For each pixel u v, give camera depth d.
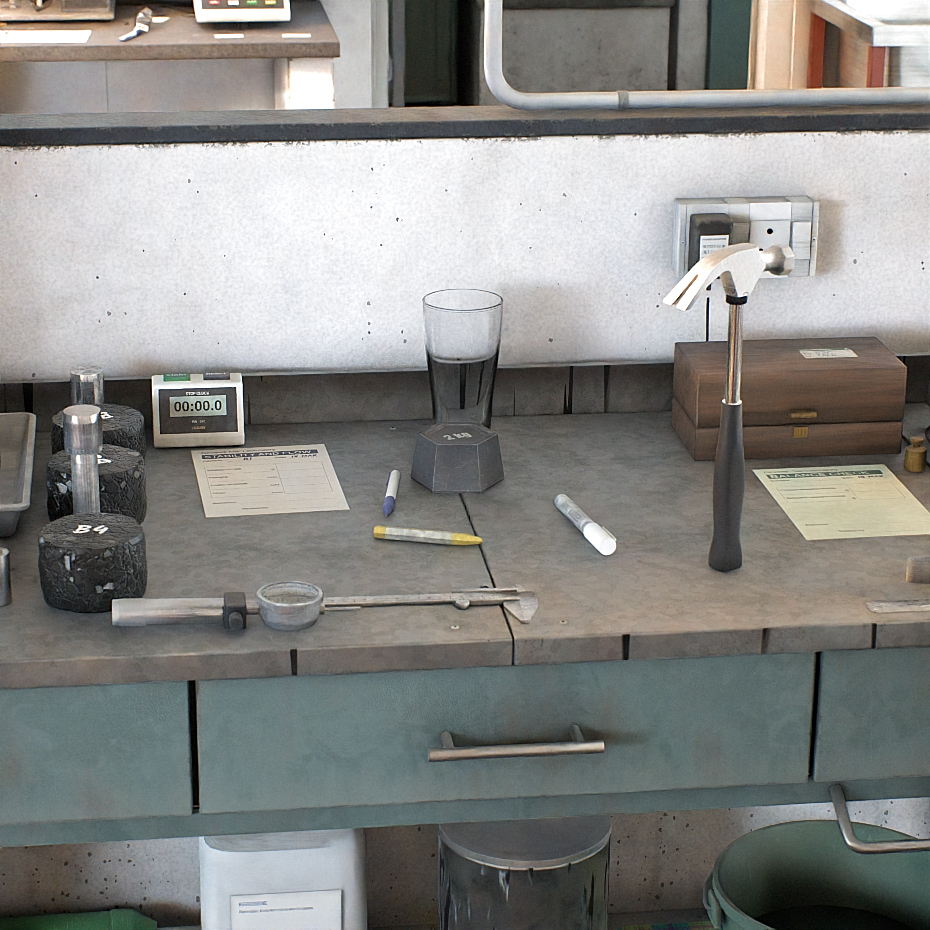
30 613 2.178
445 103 8.641
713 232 2.641
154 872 2.909
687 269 2.692
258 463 2.570
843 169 2.720
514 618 2.175
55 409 2.659
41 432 2.666
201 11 5.288
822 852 2.677
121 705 2.121
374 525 2.398
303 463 2.572
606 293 2.734
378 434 2.668
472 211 2.681
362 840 2.693
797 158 2.709
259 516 2.420
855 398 2.589
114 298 2.662
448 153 2.655
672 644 2.154
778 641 2.167
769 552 2.335
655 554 2.328
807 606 2.207
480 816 2.228
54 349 2.673
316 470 2.551
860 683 2.208
